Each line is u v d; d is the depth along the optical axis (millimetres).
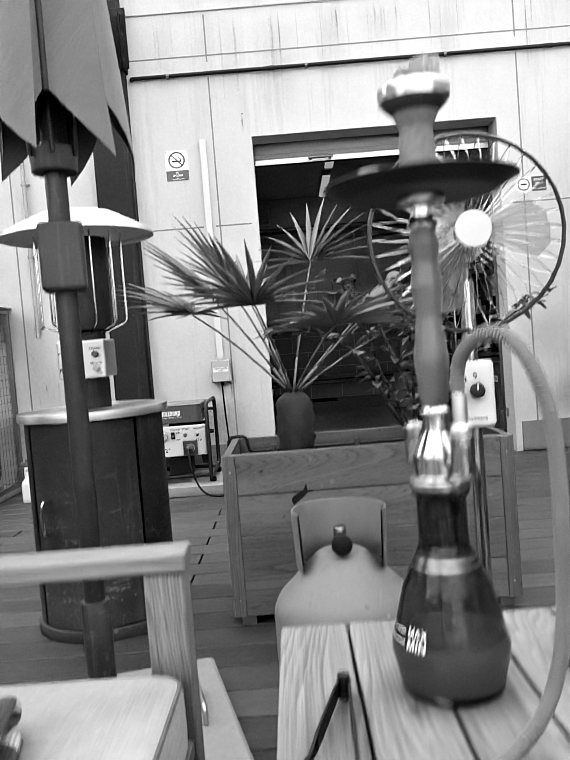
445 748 749
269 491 2198
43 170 1461
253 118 4809
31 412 2345
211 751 1430
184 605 1081
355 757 707
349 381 10677
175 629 1082
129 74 4797
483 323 7782
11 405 4913
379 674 924
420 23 4773
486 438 2187
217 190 4832
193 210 4841
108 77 1474
